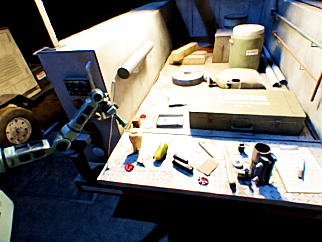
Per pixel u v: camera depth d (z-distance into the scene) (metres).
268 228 1.612
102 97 1.014
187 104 1.655
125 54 1.408
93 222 1.788
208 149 1.209
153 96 1.823
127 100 1.475
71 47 1.122
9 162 0.887
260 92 1.408
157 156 1.136
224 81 1.744
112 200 1.952
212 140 1.270
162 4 2.582
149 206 1.865
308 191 0.923
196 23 3.065
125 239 1.645
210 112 1.267
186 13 3.009
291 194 0.924
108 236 1.677
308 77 1.368
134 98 1.606
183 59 2.369
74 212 1.885
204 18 3.003
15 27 4.634
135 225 1.732
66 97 1.282
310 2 1.636
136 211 1.836
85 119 1.023
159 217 1.769
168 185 1.025
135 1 6.452
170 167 1.121
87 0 5.430
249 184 0.987
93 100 1.001
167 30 2.600
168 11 2.607
